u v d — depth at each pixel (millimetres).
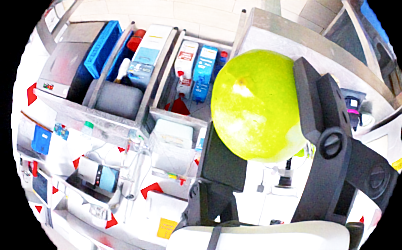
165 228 1458
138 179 1789
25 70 926
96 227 1565
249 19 315
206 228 78
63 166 1691
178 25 1486
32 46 419
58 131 1721
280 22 309
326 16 956
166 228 1459
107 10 1344
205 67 1449
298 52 316
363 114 382
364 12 482
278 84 81
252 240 51
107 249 1229
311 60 323
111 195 1704
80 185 1575
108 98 1334
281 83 81
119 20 1486
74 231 1194
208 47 1502
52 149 1715
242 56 93
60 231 1404
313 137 60
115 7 1310
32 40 368
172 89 2077
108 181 1650
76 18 1413
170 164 1867
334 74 331
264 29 297
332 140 52
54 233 1241
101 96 1332
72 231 1187
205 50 1490
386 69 789
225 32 1462
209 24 1412
